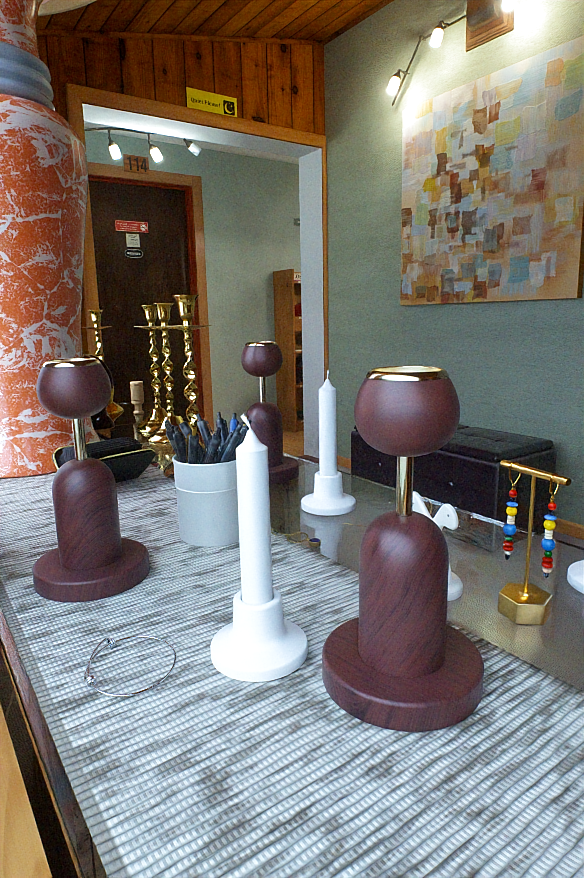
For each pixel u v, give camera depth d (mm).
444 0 2718
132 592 492
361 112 3276
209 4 2656
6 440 869
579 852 238
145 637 417
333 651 366
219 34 3035
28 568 545
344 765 295
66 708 344
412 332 3186
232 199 4653
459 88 2674
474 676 337
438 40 2603
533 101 2387
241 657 372
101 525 495
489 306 2753
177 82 2973
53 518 685
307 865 241
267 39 3215
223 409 4910
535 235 2467
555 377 2523
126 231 4291
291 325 4858
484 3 2463
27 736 1376
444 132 2779
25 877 285
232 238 4708
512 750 302
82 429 495
